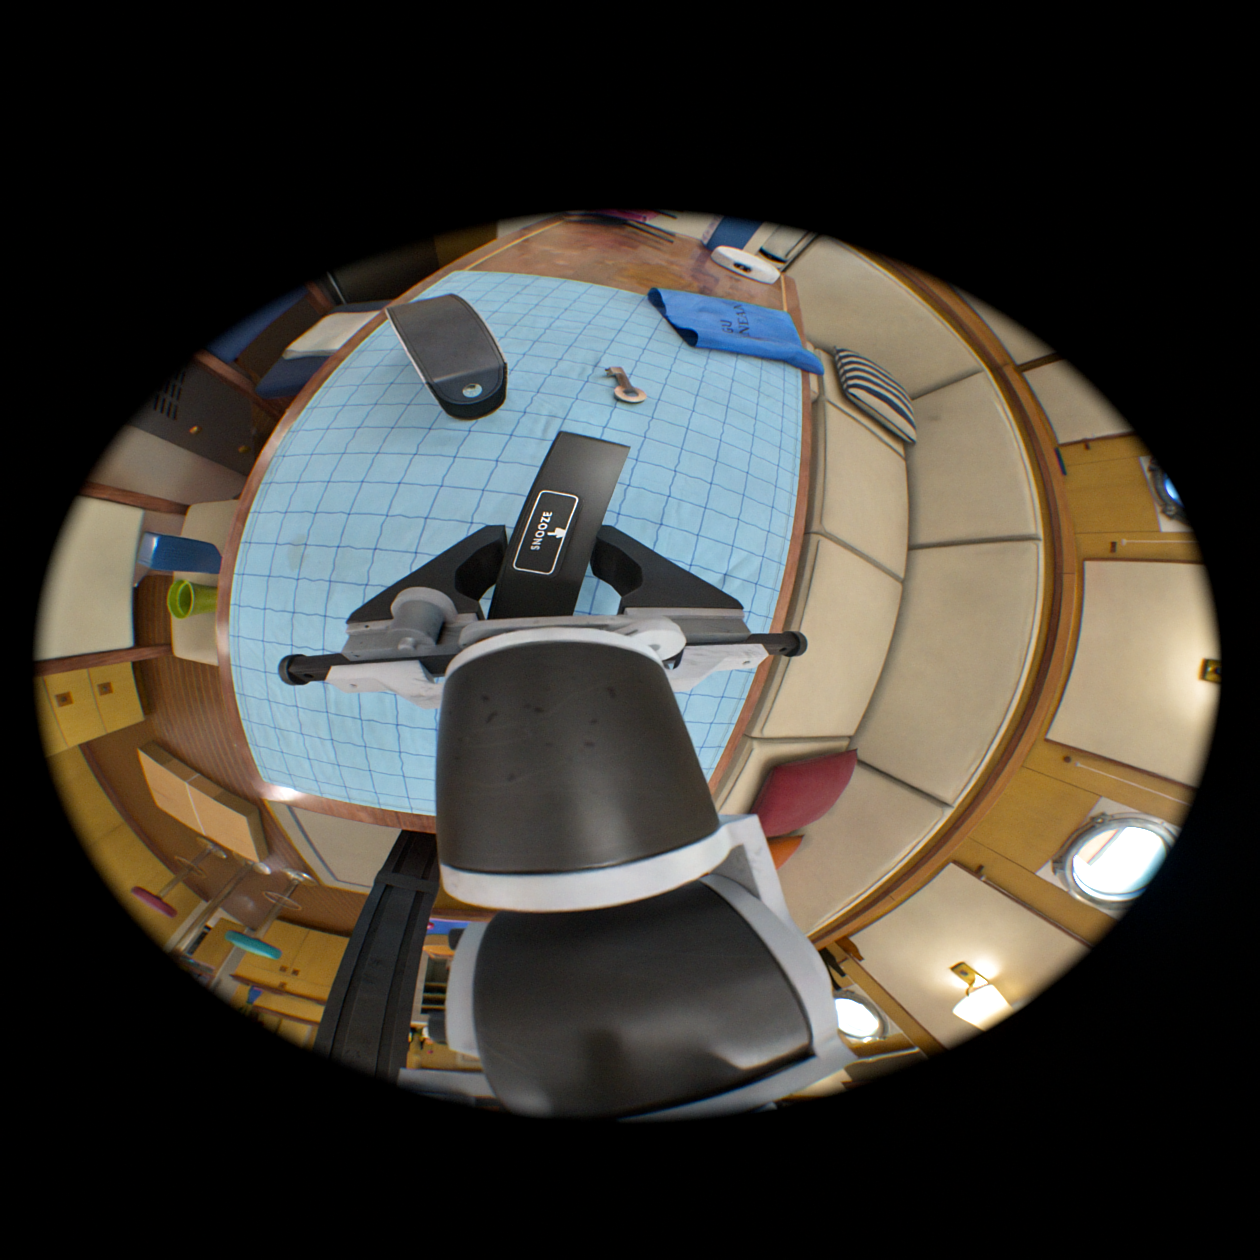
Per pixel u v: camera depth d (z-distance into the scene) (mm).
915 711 652
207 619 258
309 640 147
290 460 97
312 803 172
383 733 180
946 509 535
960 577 538
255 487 94
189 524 180
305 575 134
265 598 127
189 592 203
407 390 104
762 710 694
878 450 552
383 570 152
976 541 478
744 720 260
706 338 119
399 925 121
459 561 88
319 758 167
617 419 156
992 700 441
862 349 323
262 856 684
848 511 575
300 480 108
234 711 134
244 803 662
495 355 77
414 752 190
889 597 695
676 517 192
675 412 163
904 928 443
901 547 667
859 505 580
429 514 150
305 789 167
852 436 517
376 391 96
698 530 199
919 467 572
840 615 651
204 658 271
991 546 429
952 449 429
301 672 59
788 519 215
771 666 695
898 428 487
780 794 645
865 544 618
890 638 745
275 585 127
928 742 587
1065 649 301
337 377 75
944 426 408
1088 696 270
